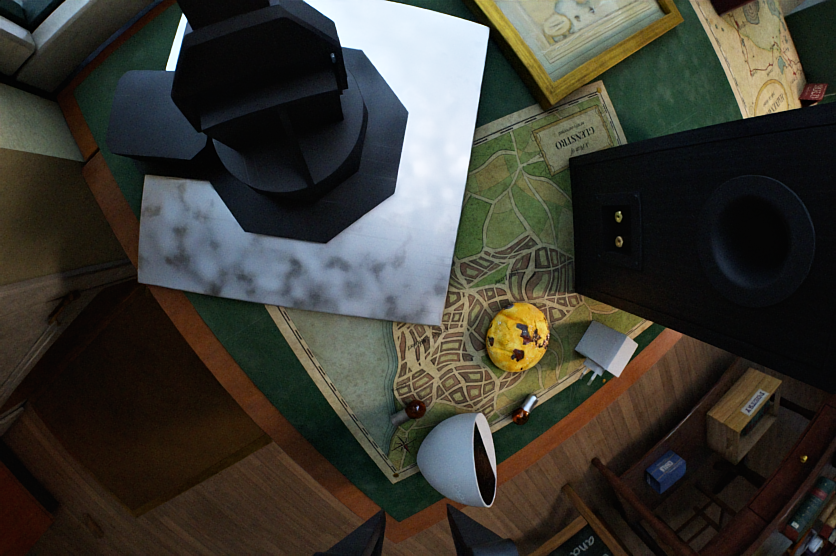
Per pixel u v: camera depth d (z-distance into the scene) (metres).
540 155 0.361
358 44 0.297
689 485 1.548
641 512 0.928
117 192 0.286
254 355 0.343
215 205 0.300
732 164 0.168
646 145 0.245
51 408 0.825
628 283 0.298
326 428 0.372
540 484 1.248
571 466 1.262
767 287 0.152
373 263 0.338
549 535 1.343
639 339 0.435
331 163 0.238
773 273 0.150
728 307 0.186
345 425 0.375
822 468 0.557
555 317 0.399
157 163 0.272
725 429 1.054
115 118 0.219
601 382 0.434
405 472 0.401
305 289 0.330
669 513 1.567
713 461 1.561
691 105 0.391
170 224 0.293
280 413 0.361
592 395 0.437
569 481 1.281
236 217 0.298
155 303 0.863
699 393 1.371
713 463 1.567
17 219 0.239
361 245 0.333
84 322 0.726
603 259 0.330
